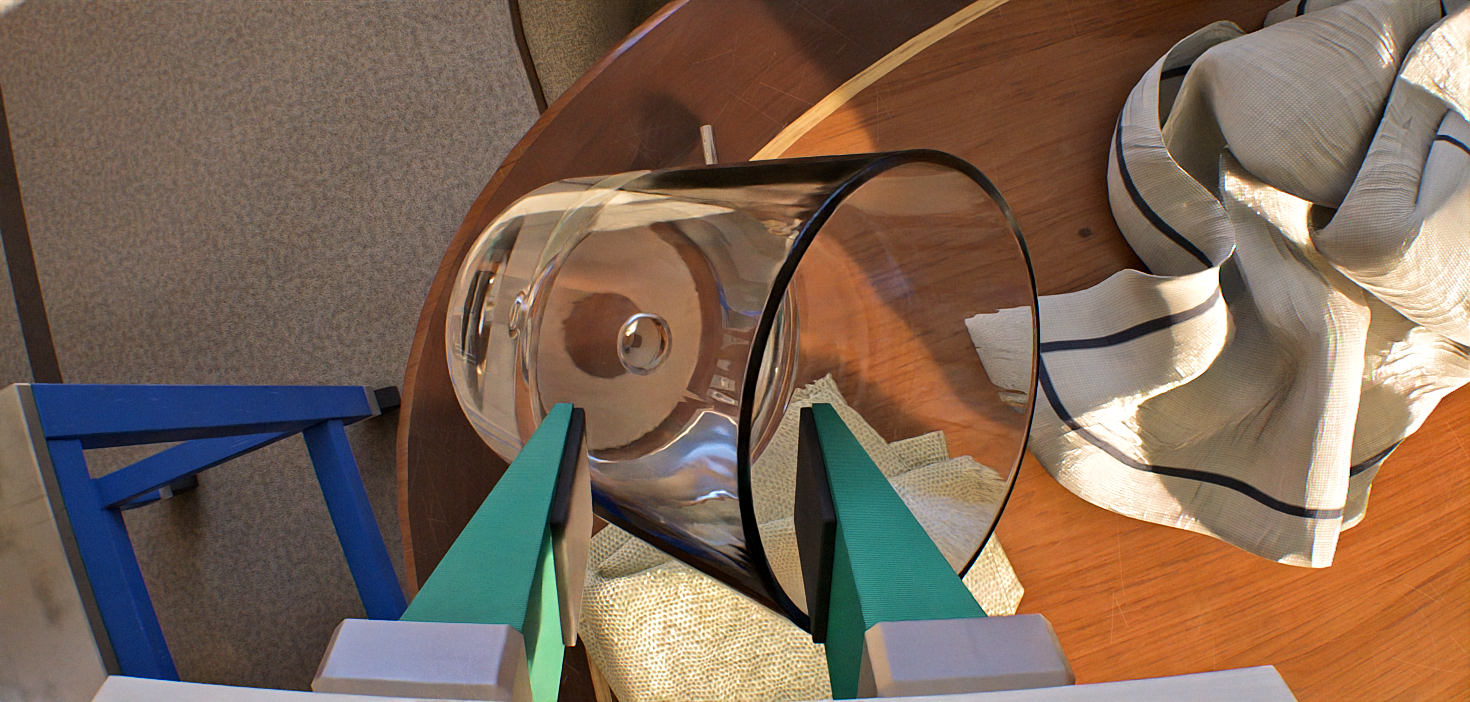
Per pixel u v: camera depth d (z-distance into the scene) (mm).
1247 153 338
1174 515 384
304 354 1154
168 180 1167
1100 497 379
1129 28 394
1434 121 329
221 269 1160
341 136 1163
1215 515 383
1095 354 376
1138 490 383
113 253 1165
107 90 1174
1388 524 384
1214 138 381
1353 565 384
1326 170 326
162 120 1170
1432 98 329
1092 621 386
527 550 119
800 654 370
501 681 93
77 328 1162
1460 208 303
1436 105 329
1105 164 392
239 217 1162
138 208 1166
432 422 394
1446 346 367
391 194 1159
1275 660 383
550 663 126
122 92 1173
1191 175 388
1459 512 383
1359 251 317
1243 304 384
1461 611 382
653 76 398
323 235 1159
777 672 370
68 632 495
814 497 140
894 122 395
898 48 396
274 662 1140
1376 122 323
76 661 495
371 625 99
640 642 365
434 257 1155
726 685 370
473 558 117
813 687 368
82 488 537
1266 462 368
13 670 495
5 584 497
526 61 500
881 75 396
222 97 1169
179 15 1175
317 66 1168
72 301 1164
